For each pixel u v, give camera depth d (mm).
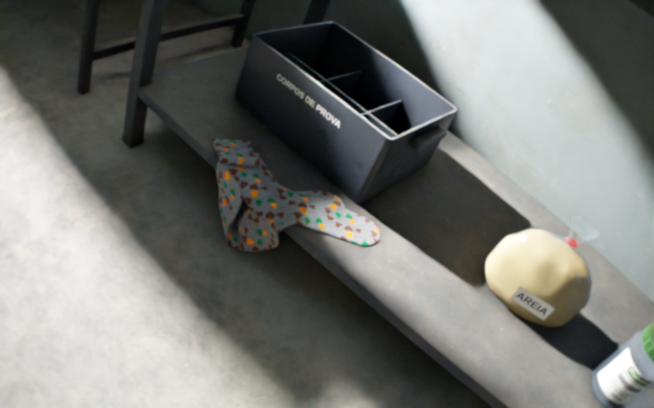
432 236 1068
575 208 1320
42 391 713
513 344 924
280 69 1054
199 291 993
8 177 991
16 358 730
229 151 1012
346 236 976
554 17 1152
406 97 1212
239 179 982
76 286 888
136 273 966
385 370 1010
